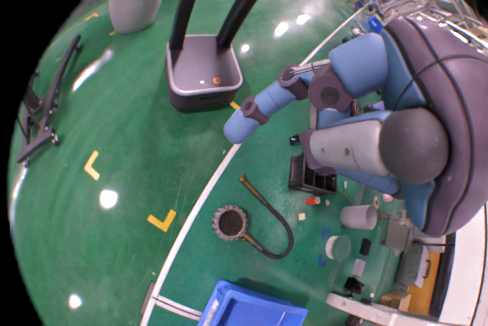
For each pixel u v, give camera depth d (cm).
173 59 76.3
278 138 46.1
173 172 98.0
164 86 94.8
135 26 66.5
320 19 227.8
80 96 54.9
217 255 34.5
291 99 10.2
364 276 63.3
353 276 58.9
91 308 48.8
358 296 60.6
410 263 81.3
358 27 112.2
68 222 51.6
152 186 89.8
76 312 38.5
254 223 40.0
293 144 47.7
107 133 72.3
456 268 25.3
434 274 100.7
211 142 113.5
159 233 89.3
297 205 47.2
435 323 21.6
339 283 54.2
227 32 82.2
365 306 39.3
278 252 42.6
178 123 101.1
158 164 92.8
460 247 27.0
